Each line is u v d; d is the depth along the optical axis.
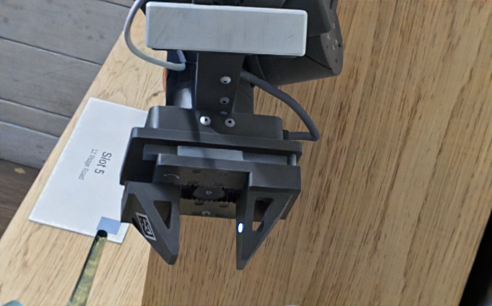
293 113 1.121
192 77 0.889
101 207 1.569
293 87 1.107
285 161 0.873
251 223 0.859
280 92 0.901
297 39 0.798
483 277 1.287
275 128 0.877
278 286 1.228
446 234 1.154
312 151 1.138
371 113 1.104
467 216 1.139
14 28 2.681
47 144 2.814
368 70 1.082
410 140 1.110
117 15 2.611
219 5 0.866
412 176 1.129
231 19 0.794
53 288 1.462
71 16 2.636
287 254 1.205
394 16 1.051
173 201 0.865
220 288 1.245
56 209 1.555
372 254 1.184
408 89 1.084
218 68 0.838
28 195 1.571
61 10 2.633
